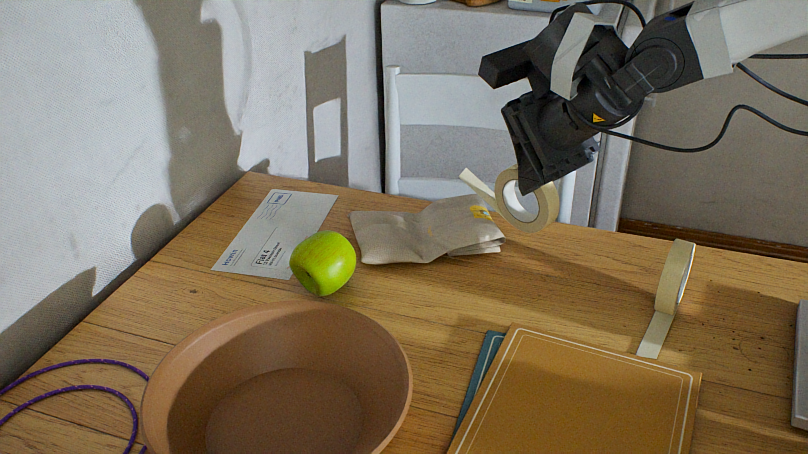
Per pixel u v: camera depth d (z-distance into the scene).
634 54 0.656
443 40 1.584
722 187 2.132
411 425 0.713
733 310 0.852
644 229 2.281
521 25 1.507
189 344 0.732
